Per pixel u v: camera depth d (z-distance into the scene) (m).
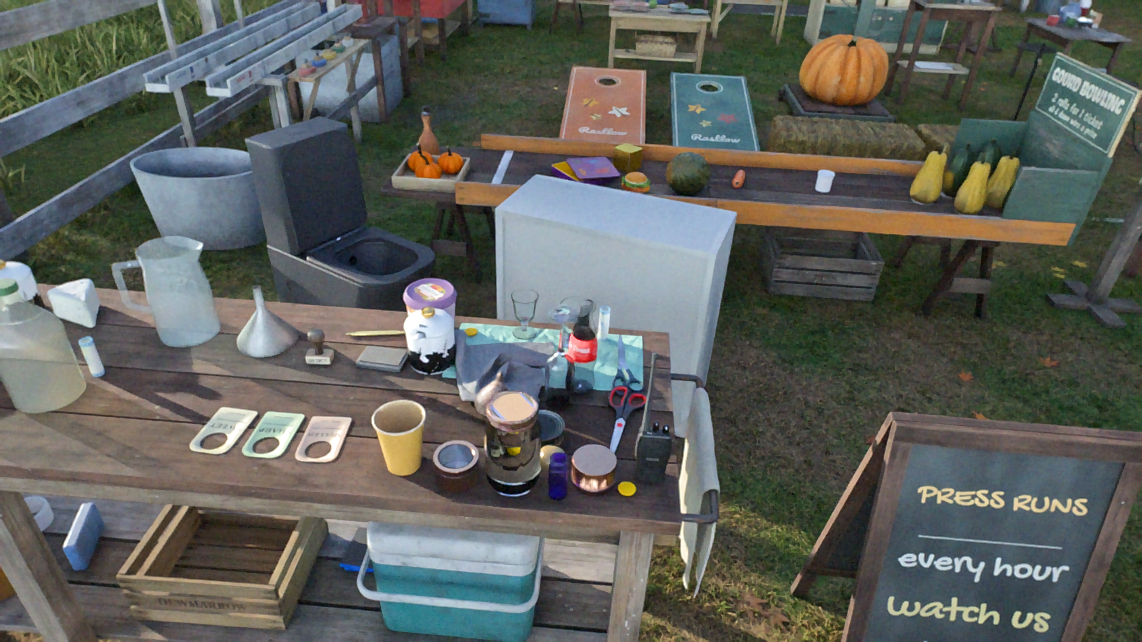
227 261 3.609
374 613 1.765
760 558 2.207
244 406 1.416
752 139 5.125
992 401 2.914
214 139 5.012
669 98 5.922
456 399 1.458
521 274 2.582
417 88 6.247
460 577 1.588
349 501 1.245
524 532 1.316
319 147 2.773
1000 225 3.097
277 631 1.716
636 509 1.232
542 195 2.569
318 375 1.504
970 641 1.646
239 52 4.127
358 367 1.532
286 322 1.600
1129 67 7.900
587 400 1.470
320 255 2.842
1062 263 3.939
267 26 4.641
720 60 7.545
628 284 2.436
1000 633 1.632
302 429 1.367
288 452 1.315
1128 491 1.486
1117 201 4.708
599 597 1.825
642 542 1.283
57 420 1.363
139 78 4.210
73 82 5.519
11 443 1.309
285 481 1.255
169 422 1.369
